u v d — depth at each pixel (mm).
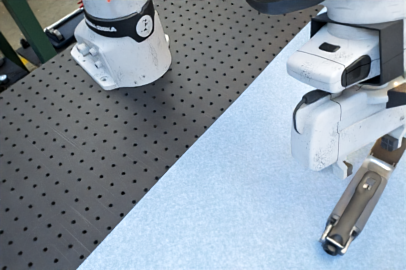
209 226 453
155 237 451
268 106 572
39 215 492
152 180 508
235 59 656
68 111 608
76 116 599
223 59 659
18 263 449
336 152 351
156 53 616
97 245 455
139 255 438
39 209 494
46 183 520
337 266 411
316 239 432
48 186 517
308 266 414
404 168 482
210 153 524
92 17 536
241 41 687
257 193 477
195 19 745
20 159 552
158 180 507
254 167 502
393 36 274
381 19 275
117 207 486
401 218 440
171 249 439
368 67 289
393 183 470
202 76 636
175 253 436
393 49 279
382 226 436
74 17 1918
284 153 513
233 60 655
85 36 607
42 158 550
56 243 461
